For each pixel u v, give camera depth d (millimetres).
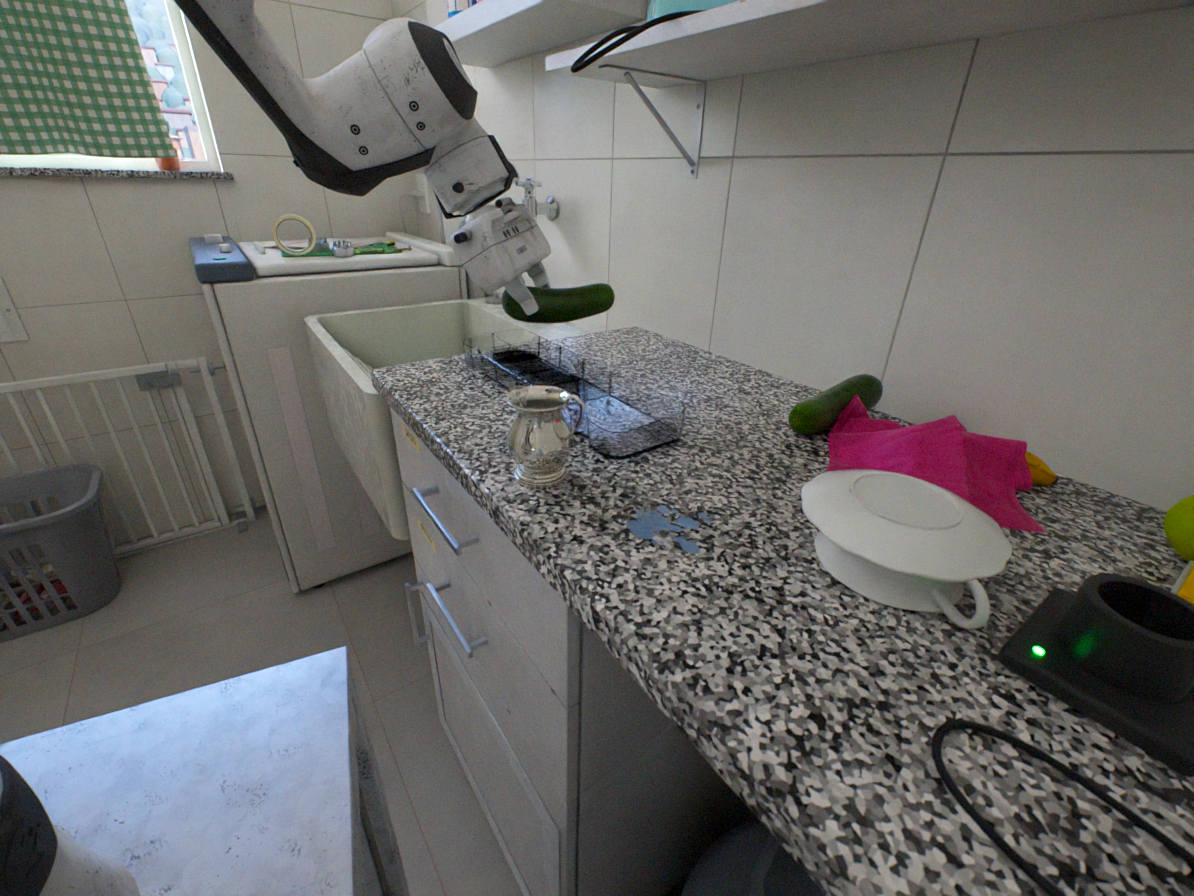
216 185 1593
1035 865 232
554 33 956
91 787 402
